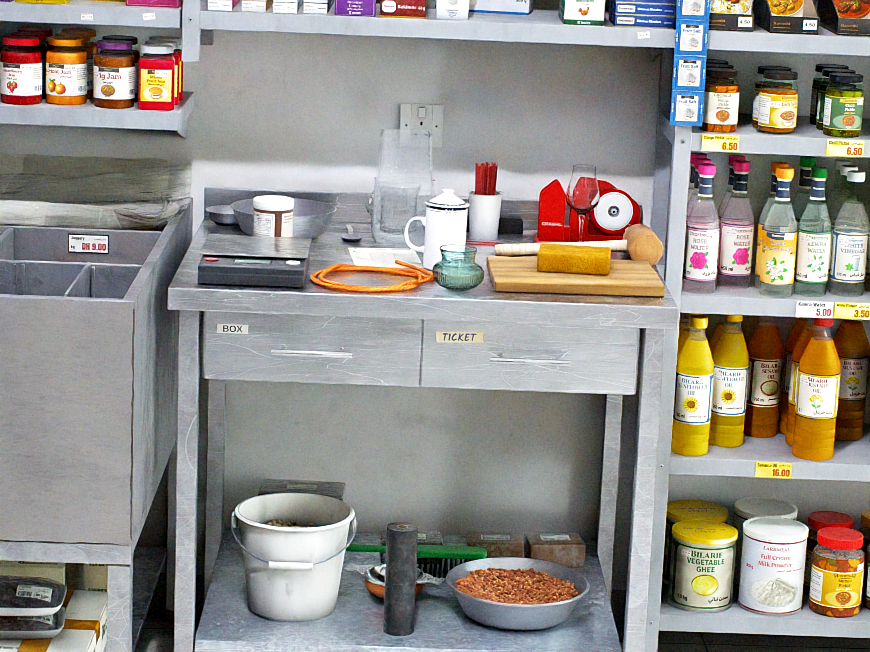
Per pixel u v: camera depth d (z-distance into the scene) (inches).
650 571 173.27
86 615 155.69
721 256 171.41
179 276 156.28
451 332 154.75
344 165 178.70
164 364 161.62
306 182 178.99
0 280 152.84
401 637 161.56
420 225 178.91
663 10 164.17
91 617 155.35
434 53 176.75
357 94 177.44
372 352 155.06
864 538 179.86
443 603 168.79
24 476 143.40
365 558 178.09
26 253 164.85
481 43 176.60
